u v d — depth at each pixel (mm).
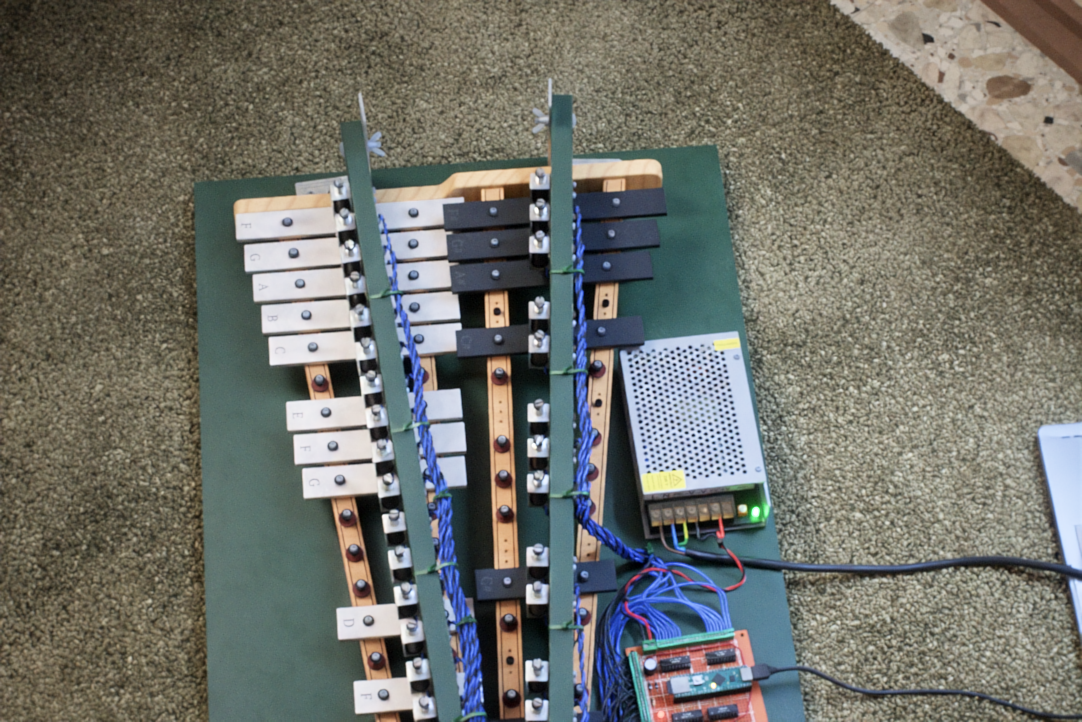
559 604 1914
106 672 2008
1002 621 2034
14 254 2205
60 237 2211
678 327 2149
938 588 2046
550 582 1924
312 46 2319
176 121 2276
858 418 2126
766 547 2046
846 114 2282
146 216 2225
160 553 2061
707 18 2333
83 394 2132
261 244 2151
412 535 1961
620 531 2053
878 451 2111
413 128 2273
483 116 2280
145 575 2050
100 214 2224
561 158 2118
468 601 1984
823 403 2134
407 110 2282
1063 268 2201
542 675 1891
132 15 2336
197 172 2249
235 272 2175
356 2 2343
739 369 2082
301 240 2161
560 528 1946
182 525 2072
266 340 2142
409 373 2126
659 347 2092
